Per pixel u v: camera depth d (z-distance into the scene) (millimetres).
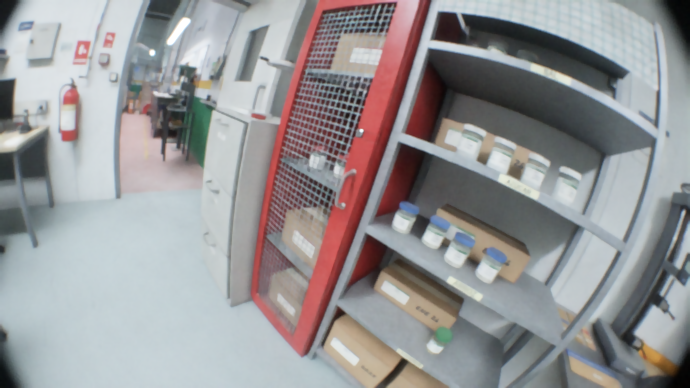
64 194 981
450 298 810
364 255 909
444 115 852
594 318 445
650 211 291
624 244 231
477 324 816
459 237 577
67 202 1023
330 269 747
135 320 717
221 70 2351
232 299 1090
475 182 824
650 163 172
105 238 1034
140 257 1093
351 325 863
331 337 892
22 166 499
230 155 865
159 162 2570
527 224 690
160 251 1236
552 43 479
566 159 567
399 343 666
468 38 737
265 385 751
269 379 788
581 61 437
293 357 949
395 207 936
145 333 693
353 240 740
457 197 878
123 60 1057
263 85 1354
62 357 262
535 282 619
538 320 399
